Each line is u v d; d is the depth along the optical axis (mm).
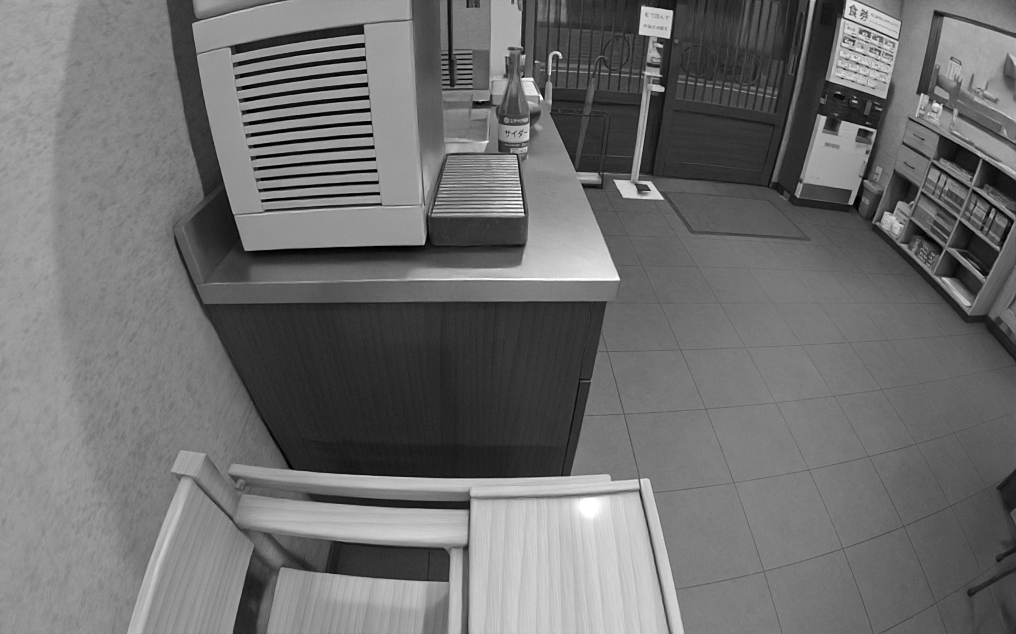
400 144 488
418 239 568
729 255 2274
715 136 2927
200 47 387
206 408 557
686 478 1237
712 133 2914
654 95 2783
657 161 3046
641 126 2719
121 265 386
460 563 411
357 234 559
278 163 490
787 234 2512
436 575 1007
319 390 661
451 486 444
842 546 997
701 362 1630
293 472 442
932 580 829
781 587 934
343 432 730
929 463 1172
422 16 465
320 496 880
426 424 717
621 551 389
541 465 805
